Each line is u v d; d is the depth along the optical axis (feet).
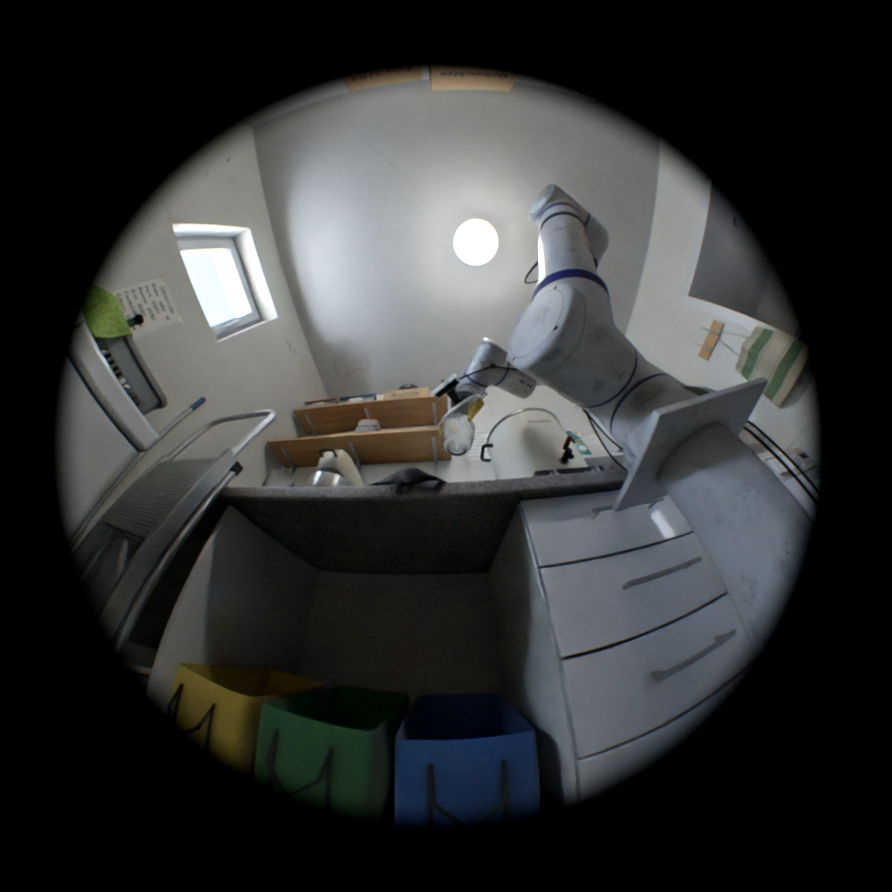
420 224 3.707
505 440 2.618
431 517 1.578
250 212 2.638
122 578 0.569
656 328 4.059
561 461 1.993
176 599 1.680
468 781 0.424
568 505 1.339
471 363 2.240
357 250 4.017
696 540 0.972
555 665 0.756
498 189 3.142
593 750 0.392
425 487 1.446
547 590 0.973
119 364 0.795
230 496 1.464
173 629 0.759
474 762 0.492
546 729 0.674
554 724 0.622
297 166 2.498
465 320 5.258
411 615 2.357
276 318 4.148
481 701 1.279
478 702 1.275
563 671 0.688
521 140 2.318
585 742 0.429
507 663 1.574
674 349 3.676
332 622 2.279
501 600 1.928
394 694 1.364
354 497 1.419
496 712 1.179
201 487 1.288
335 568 2.621
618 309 4.741
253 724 0.586
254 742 0.518
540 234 1.378
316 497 1.431
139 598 0.635
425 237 3.907
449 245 4.033
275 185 2.687
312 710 0.989
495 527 1.720
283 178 2.619
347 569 2.620
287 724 0.585
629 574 0.945
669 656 0.583
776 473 1.054
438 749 0.546
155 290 1.481
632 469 0.851
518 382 2.270
